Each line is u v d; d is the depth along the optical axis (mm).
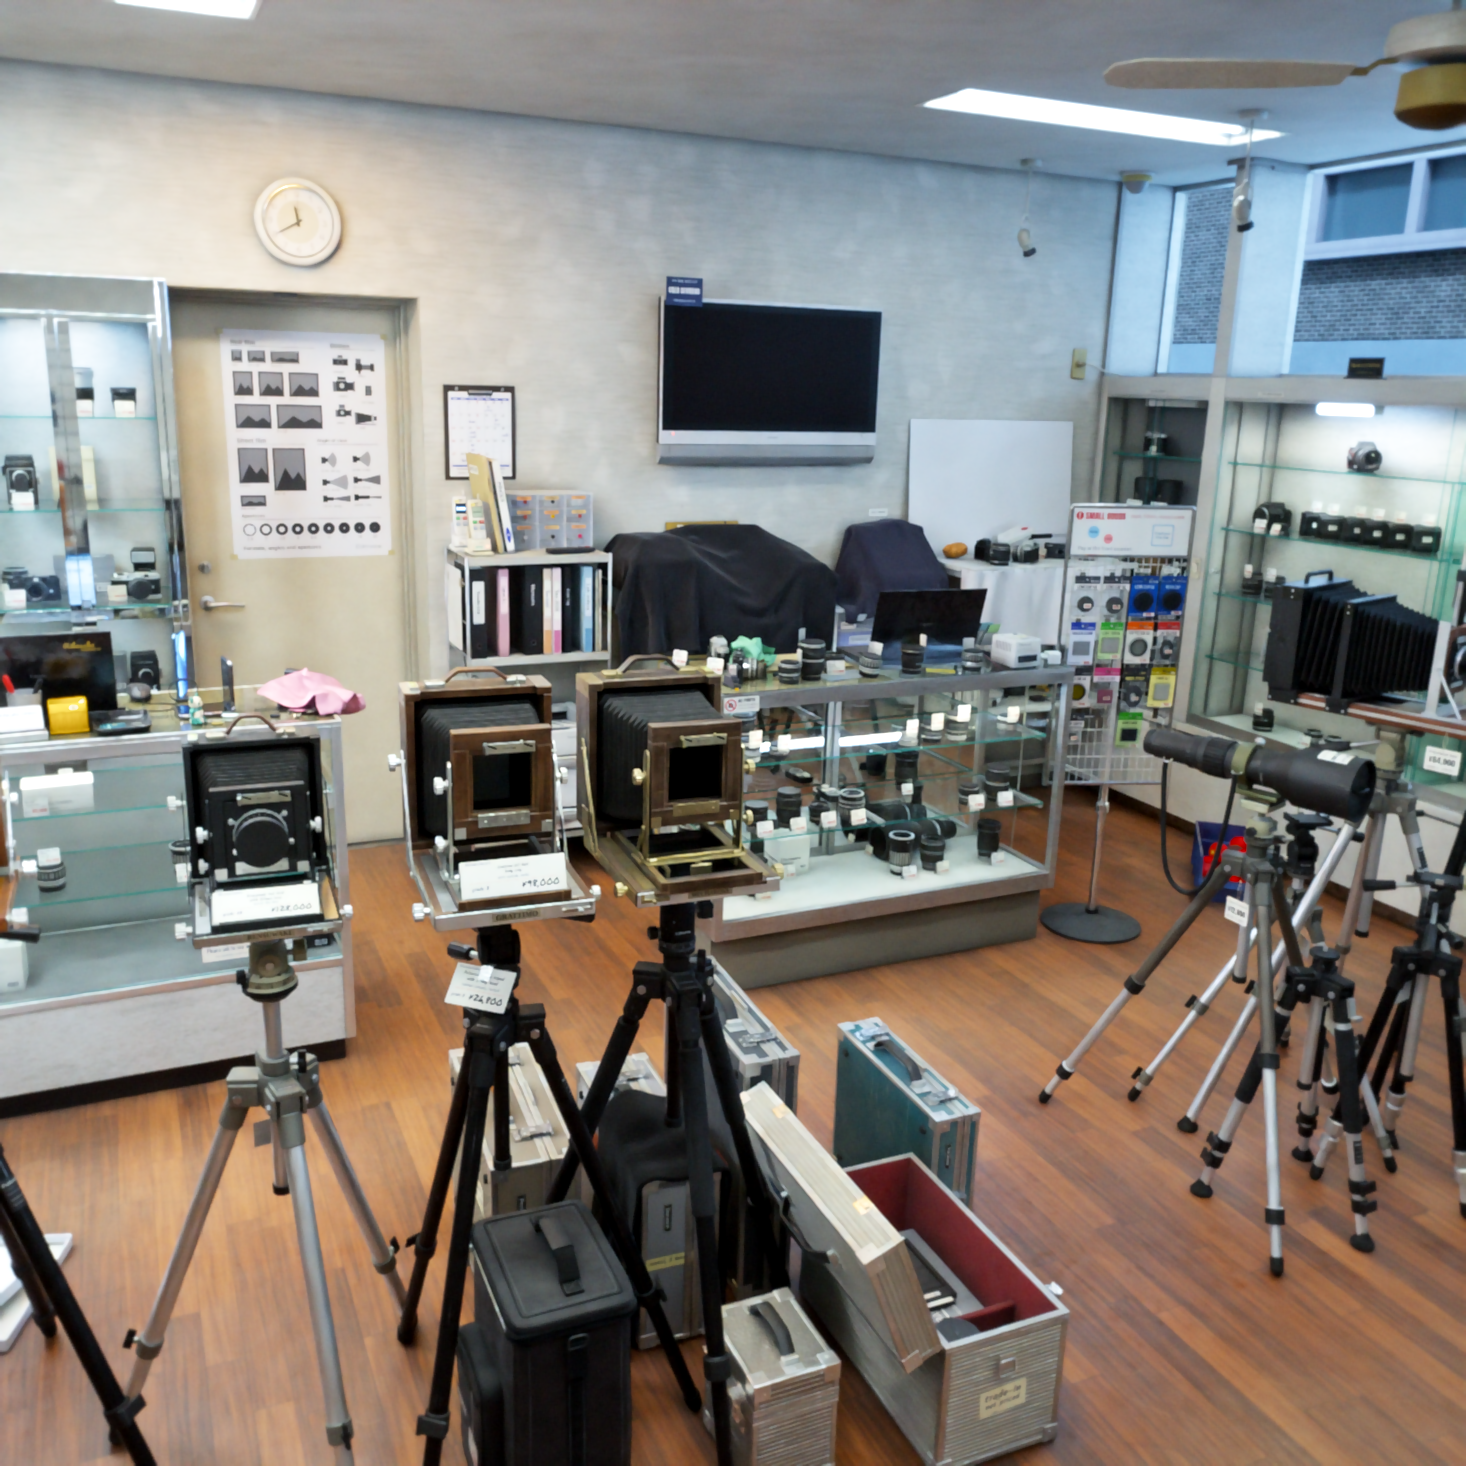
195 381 4398
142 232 4004
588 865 4866
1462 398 4127
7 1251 2236
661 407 4722
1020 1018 3775
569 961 4062
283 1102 1999
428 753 1991
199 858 2073
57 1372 2352
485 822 1880
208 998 3243
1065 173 5237
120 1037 3177
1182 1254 2759
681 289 4641
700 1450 2219
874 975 4024
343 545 4724
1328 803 2722
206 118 4002
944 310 5212
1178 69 2695
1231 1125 2917
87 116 3875
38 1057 3109
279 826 1907
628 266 4647
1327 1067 3207
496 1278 1999
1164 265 5586
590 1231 2112
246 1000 3284
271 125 4079
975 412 5385
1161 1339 2510
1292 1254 2769
